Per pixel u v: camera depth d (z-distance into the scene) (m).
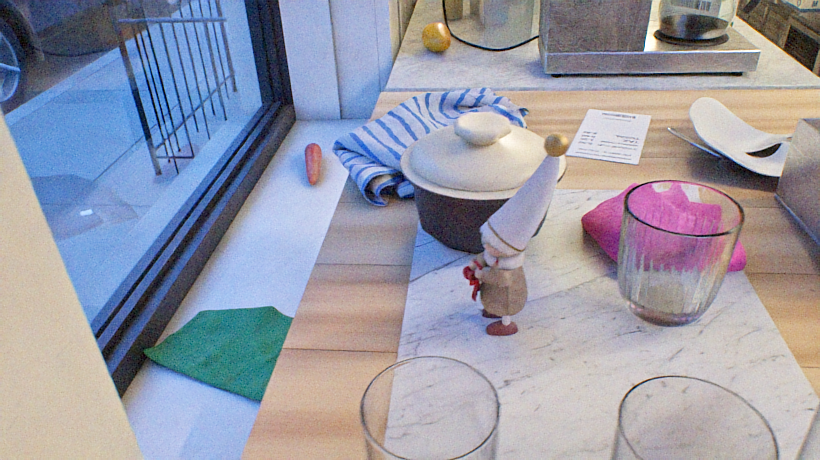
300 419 0.420
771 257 0.551
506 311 0.463
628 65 1.348
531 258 0.562
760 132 0.752
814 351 0.453
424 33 1.569
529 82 1.372
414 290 0.530
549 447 0.391
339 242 0.600
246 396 0.838
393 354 0.468
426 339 0.479
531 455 0.387
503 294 0.457
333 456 0.394
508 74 1.422
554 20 1.312
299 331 0.495
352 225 0.625
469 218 0.535
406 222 0.625
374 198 0.665
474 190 0.520
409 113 0.789
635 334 0.474
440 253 0.575
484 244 0.445
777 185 0.657
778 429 0.396
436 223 0.557
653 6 1.882
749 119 0.804
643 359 0.452
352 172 0.693
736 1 1.612
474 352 0.465
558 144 0.404
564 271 0.544
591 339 0.471
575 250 0.570
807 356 0.449
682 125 0.795
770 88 1.302
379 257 0.576
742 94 0.874
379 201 0.660
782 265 0.541
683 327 0.478
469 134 0.538
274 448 0.401
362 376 0.451
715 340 0.465
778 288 0.515
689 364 0.446
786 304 0.498
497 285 0.450
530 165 0.531
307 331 0.494
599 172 0.698
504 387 0.434
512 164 0.530
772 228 0.590
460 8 1.835
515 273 0.454
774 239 0.574
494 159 0.535
